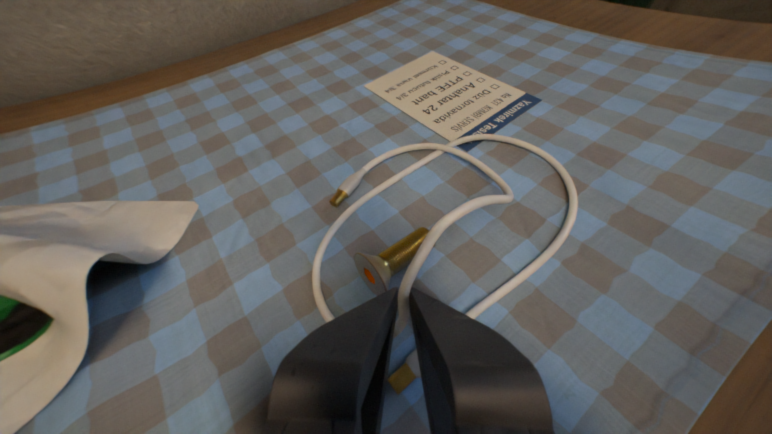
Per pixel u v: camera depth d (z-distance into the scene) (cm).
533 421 6.0
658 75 28.9
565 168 22.8
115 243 20.0
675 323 15.9
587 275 17.6
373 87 31.4
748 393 14.3
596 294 16.9
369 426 8.9
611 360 15.0
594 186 21.5
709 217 19.5
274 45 39.7
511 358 6.8
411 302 13.0
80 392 15.2
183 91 33.7
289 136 27.6
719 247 18.2
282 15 42.4
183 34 37.3
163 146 27.9
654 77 28.8
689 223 19.3
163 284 19.2
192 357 16.4
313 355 7.0
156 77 36.1
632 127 25.0
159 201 23.4
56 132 29.9
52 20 31.6
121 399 15.0
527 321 16.3
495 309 16.7
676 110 25.8
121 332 17.1
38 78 33.3
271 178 24.4
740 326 15.7
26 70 32.6
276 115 29.8
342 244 20.0
